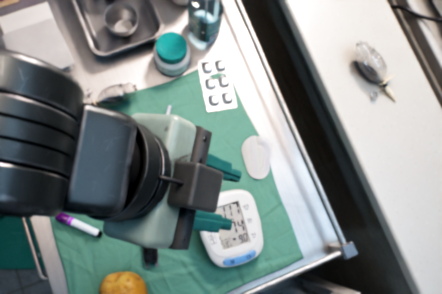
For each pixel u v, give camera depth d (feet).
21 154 0.557
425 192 2.082
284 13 2.547
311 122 2.752
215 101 2.399
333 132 2.482
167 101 2.397
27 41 2.329
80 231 2.199
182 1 2.488
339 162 2.553
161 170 0.841
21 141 0.562
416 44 2.535
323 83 2.170
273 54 2.978
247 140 2.380
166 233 0.898
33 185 0.568
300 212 2.335
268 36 2.946
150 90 2.401
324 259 2.130
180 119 0.914
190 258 2.222
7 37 2.324
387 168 2.091
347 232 2.835
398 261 2.071
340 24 2.242
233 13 2.562
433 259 2.013
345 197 2.655
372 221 2.405
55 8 2.461
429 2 2.595
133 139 0.781
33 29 2.347
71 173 0.704
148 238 0.859
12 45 2.315
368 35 2.244
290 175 2.375
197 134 0.975
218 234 2.133
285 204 2.337
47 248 2.171
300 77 2.662
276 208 2.321
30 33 2.340
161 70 2.393
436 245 2.029
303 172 2.386
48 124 0.592
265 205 2.320
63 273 2.152
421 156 2.122
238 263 2.142
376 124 2.137
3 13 2.424
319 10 2.249
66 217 2.160
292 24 2.271
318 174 2.971
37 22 2.429
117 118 0.765
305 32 2.212
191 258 2.222
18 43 2.318
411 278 2.005
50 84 0.596
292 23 2.266
